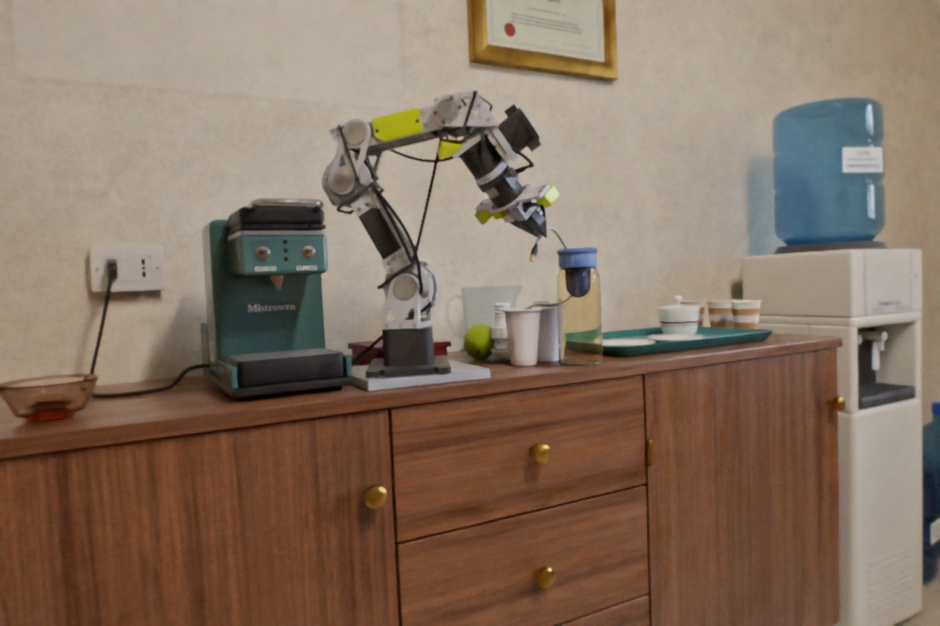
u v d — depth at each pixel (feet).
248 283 3.388
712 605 4.225
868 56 7.401
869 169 5.483
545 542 3.600
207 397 3.204
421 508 3.247
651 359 3.942
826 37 7.040
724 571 4.270
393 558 3.183
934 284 8.131
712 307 5.403
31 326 3.739
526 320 3.829
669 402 4.009
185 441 2.735
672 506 4.039
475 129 3.466
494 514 3.444
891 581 5.595
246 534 2.858
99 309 3.899
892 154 7.653
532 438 3.546
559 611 3.655
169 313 4.079
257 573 2.883
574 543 3.693
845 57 7.202
